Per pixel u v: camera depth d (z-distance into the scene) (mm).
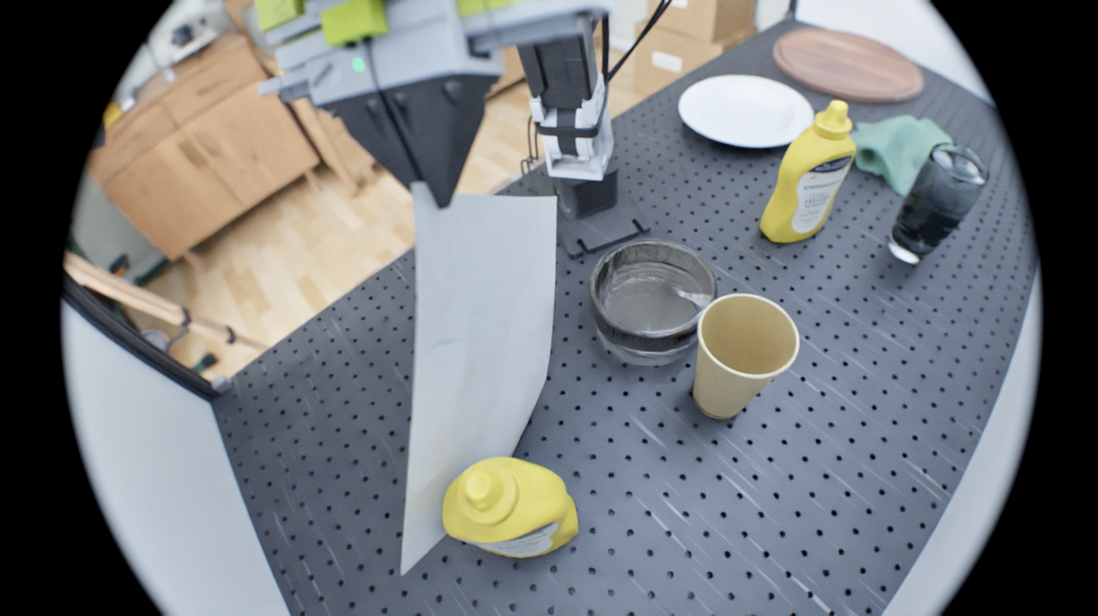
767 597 349
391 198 2015
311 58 186
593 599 369
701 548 381
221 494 428
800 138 469
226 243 2022
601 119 502
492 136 2199
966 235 537
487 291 298
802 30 897
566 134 505
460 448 320
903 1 746
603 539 398
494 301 311
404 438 482
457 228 250
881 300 500
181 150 1537
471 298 278
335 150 1867
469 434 325
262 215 2106
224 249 1997
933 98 731
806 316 502
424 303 229
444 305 250
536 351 409
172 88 1395
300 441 495
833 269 535
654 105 797
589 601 369
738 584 359
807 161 461
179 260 2013
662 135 739
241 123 1650
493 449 373
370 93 185
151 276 1939
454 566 399
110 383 361
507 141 2154
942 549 309
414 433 257
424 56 166
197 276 1914
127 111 1346
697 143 715
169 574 276
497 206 295
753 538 379
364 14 156
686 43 1867
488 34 167
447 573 396
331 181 2178
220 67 1472
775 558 366
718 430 441
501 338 333
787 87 788
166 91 1371
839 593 340
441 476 308
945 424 404
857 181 620
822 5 902
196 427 472
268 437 503
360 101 190
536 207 361
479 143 2178
